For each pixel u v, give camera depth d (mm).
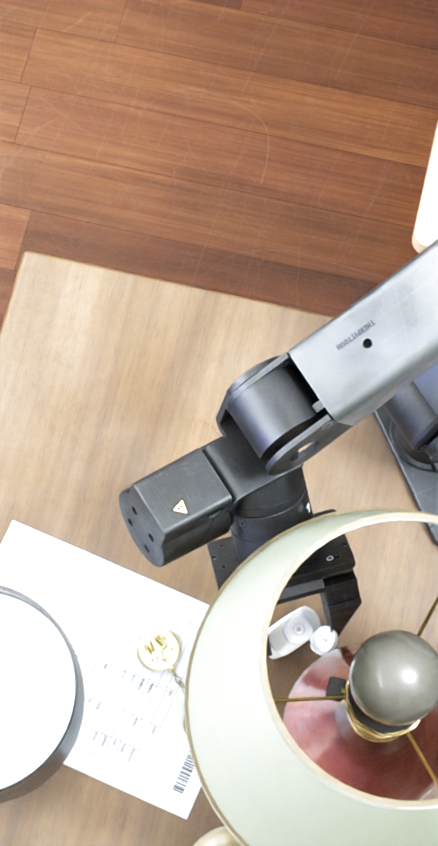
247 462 1185
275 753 1008
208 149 2311
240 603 1094
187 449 1472
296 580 1240
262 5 2377
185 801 1381
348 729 1195
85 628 1426
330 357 1118
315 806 1014
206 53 2355
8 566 1443
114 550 1446
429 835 1013
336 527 1052
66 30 2370
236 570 1184
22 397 1489
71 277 1522
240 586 1130
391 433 1455
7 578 1440
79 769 1390
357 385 1111
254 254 2263
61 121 2328
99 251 2269
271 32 2363
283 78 2342
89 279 1522
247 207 2284
